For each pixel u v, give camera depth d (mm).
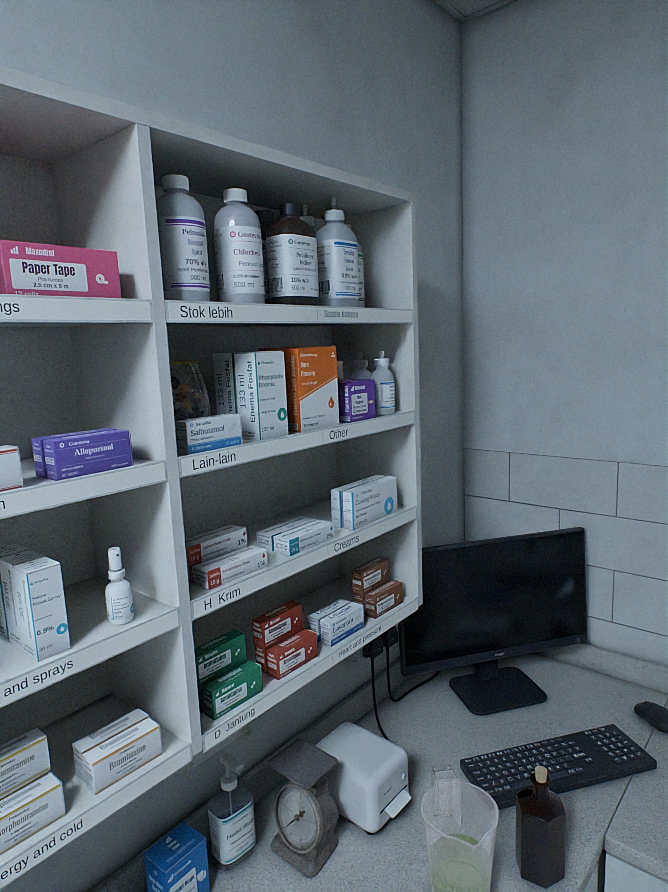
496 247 1669
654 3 1345
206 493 1075
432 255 1611
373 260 1204
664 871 1048
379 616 1186
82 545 902
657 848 1079
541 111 1536
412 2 1453
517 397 1696
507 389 1712
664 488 1485
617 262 1475
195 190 989
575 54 1465
